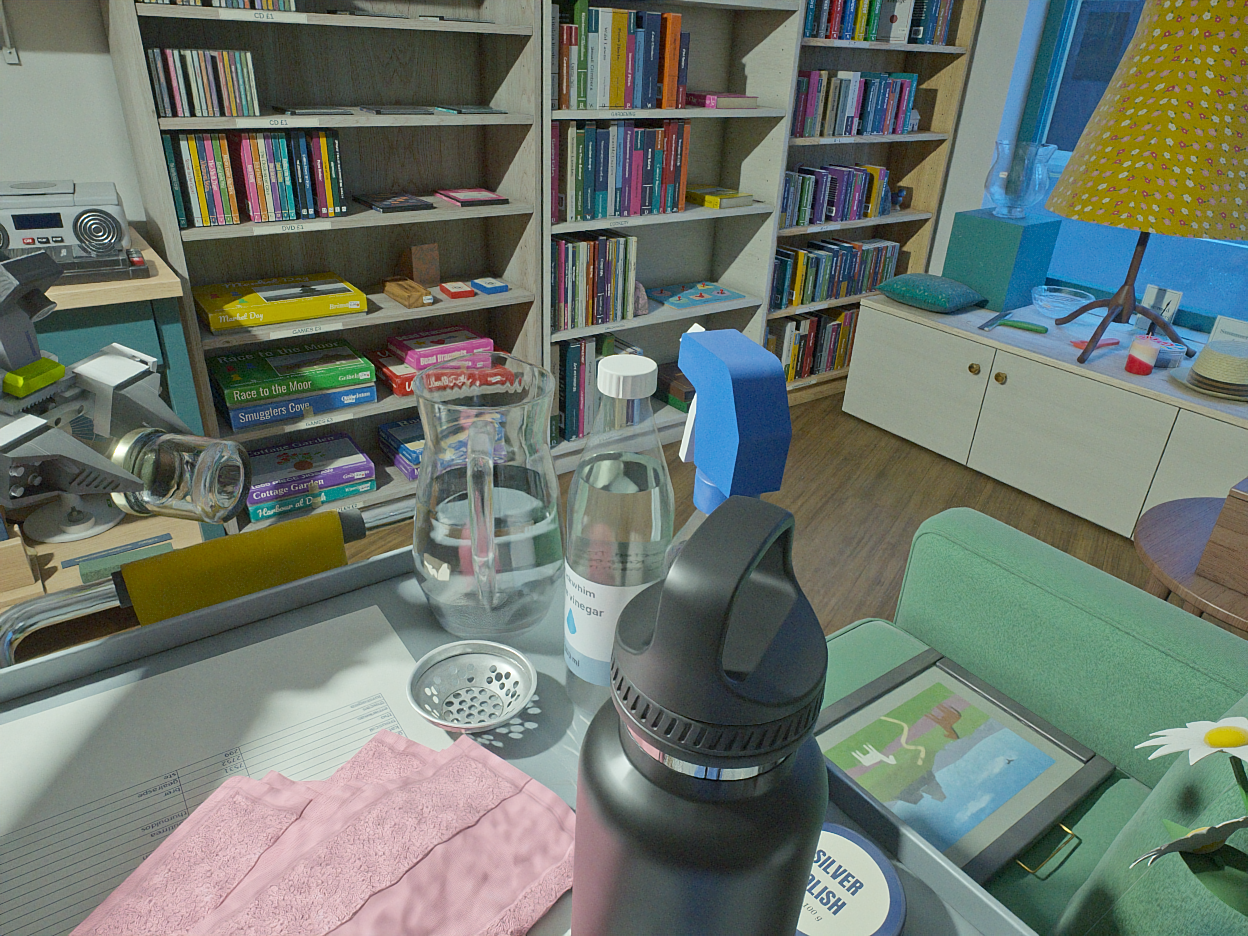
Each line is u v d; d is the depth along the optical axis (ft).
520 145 7.225
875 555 7.601
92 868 1.372
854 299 10.523
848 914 1.269
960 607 4.177
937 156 10.529
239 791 1.443
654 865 0.705
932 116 10.456
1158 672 3.465
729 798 0.704
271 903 1.219
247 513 7.027
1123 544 7.971
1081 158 7.834
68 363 5.092
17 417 1.627
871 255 10.479
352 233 7.358
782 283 9.768
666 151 7.988
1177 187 7.188
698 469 1.294
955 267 9.856
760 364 1.179
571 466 8.790
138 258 5.182
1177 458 7.489
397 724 1.684
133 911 1.240
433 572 1.826
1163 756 3.518
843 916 1.265
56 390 1.714
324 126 6.036
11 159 5.879
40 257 1.580
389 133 7.206
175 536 6.418
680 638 0.629
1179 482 7.523
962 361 8.995
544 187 7.258
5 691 1.684
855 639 4.279
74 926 1.283
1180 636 3.481
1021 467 8.733
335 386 6.912
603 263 8.037
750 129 8.998
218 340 6.189
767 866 0.705
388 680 1.797
